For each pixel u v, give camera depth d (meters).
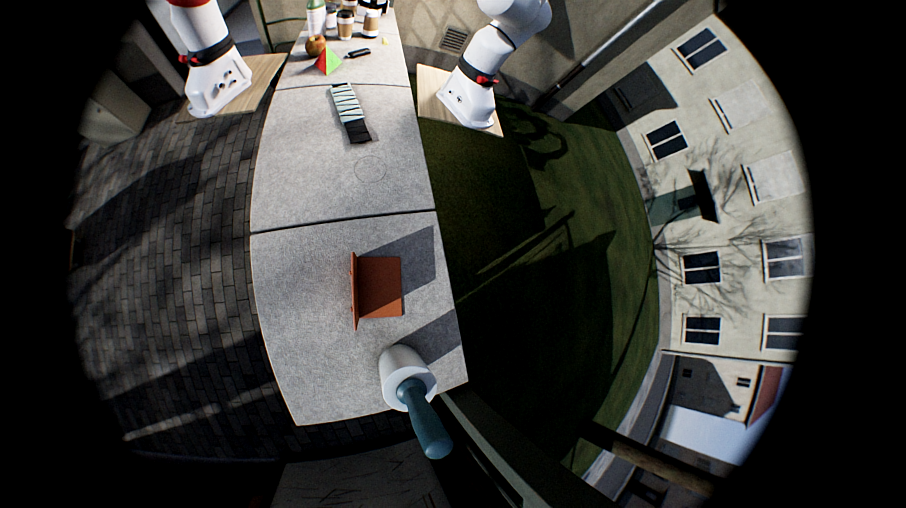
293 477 0.462
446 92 0.479
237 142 0.862
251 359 0.721
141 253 0.439
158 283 0.494
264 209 0.290
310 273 0.310
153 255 0.495
